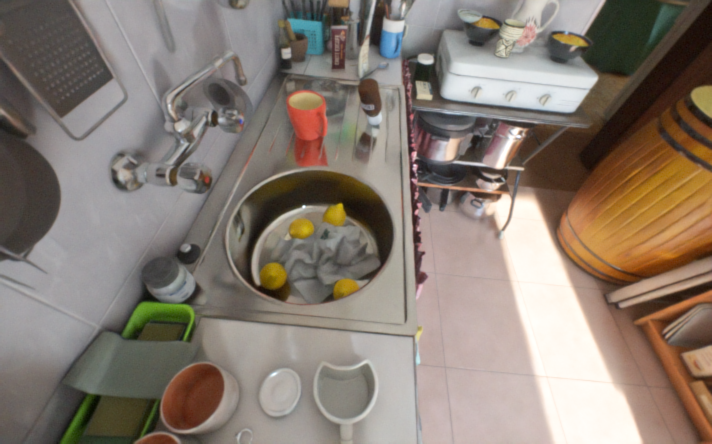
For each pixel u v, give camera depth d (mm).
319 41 1189
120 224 443
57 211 297
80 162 370
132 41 431
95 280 410
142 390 402
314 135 855
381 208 758
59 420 377
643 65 2362
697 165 1080
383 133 917
